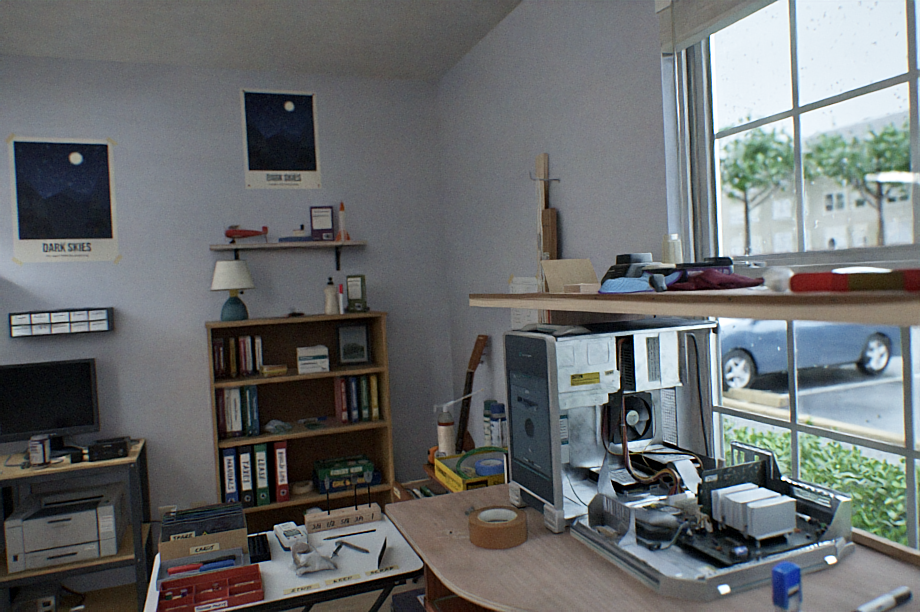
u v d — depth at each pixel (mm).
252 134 3128
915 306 756
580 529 1348
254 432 2920
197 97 3041
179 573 1654
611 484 1499
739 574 1084
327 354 3029
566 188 2289
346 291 3297
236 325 2817
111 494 2710
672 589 1081
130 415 2952
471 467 2459
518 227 2658
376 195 3348
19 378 2665
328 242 3104
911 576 1109
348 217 3298
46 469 2487
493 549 1307
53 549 2495
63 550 2507
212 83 3064
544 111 2402
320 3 2436
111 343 2922
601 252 2109
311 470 3222
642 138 1879
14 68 2781
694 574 1120
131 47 2767
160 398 2996
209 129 3061
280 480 2908
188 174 3030
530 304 1668
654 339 1606
